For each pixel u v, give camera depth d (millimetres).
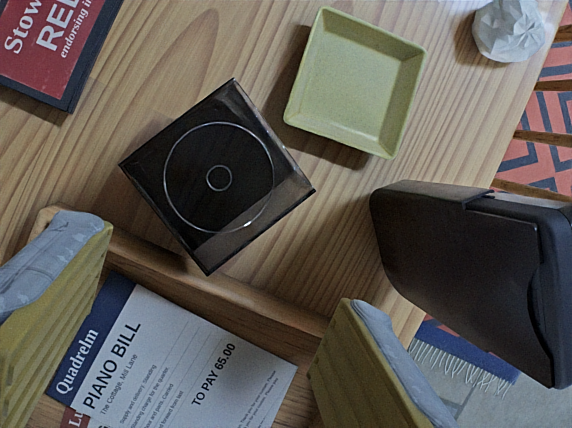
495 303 220
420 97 356
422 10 348
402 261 323
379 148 341
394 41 329
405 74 341
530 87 376
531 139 623
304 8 330
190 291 331
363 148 330
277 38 329
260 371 346
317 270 355
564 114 1234
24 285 67
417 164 362
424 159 363
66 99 291
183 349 332
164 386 333
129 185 320
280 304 327
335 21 323
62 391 317
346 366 104
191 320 331
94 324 317
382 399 86
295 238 349
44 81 286
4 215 304
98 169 314
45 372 79
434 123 361
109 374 323
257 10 324
